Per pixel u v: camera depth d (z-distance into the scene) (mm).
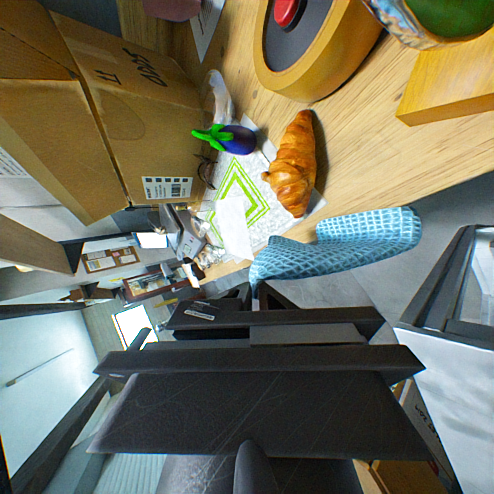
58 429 2173
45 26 220
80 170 288
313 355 51
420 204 758
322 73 137
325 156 193
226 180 369
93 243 1295
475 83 86
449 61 90
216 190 423
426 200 738
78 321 3962
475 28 57
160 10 297
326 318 63
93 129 256
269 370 50
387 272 970
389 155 150
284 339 59
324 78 143
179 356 55
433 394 197
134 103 249
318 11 115
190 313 71
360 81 147
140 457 1964
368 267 1044
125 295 3912
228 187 373
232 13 217
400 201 156
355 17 109
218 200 433
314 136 194
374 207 174
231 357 53
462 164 121
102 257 2473
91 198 347
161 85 282
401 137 140
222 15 230
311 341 57
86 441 2164
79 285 2337
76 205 332
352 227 197
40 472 1619
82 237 1154
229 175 352
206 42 270
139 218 1171
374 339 1200
